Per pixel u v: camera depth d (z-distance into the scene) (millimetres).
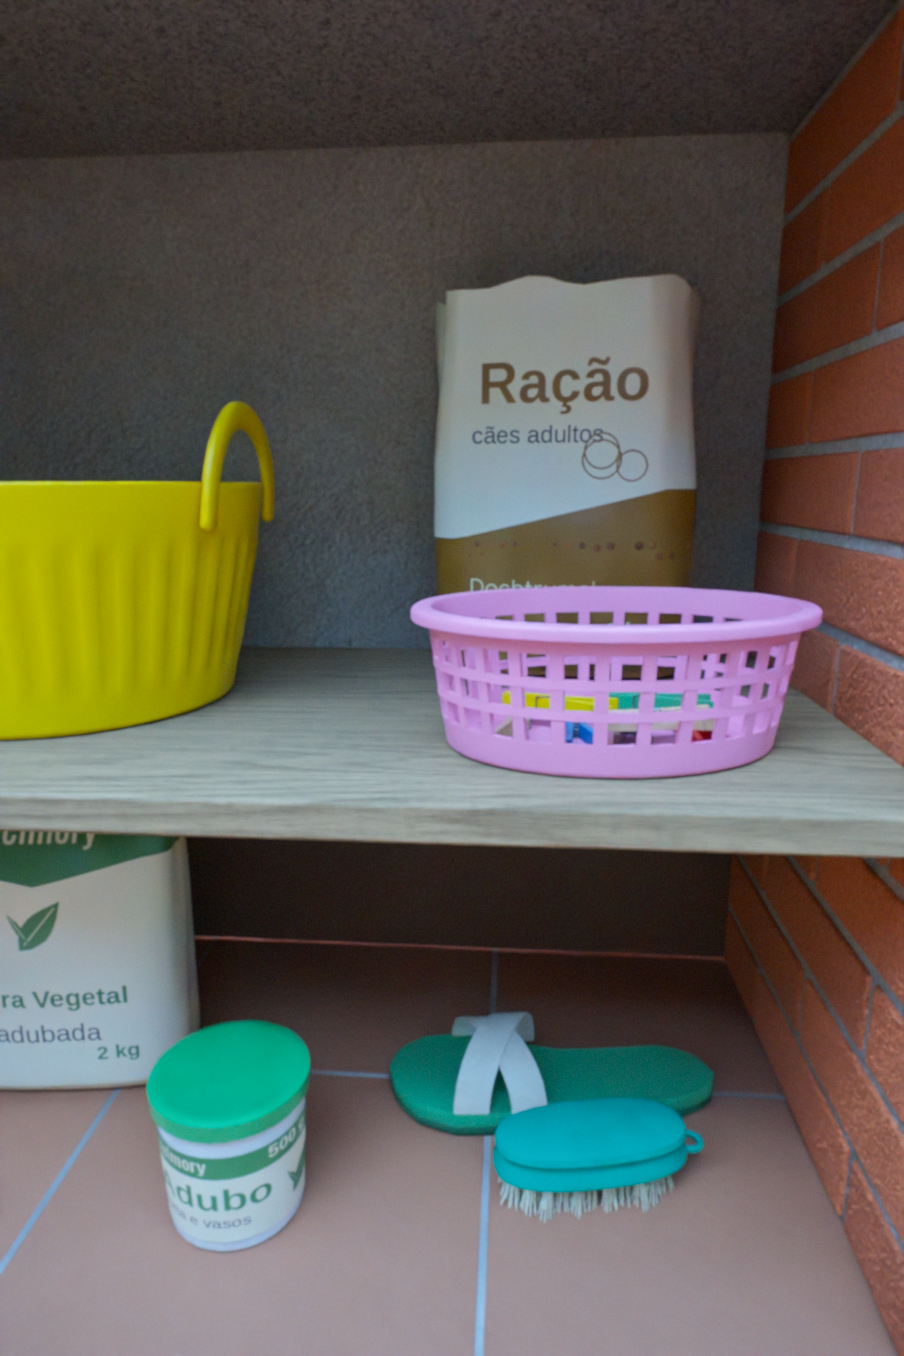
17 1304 503
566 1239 544
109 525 488
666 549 642
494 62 573
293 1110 533
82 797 430
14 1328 488
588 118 662
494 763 465
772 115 658
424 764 474
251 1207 529
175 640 547
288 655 774
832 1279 516
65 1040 659
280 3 502
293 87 608
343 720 562
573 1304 501
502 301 616
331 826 422
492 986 819
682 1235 547
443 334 676
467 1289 511
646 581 646
